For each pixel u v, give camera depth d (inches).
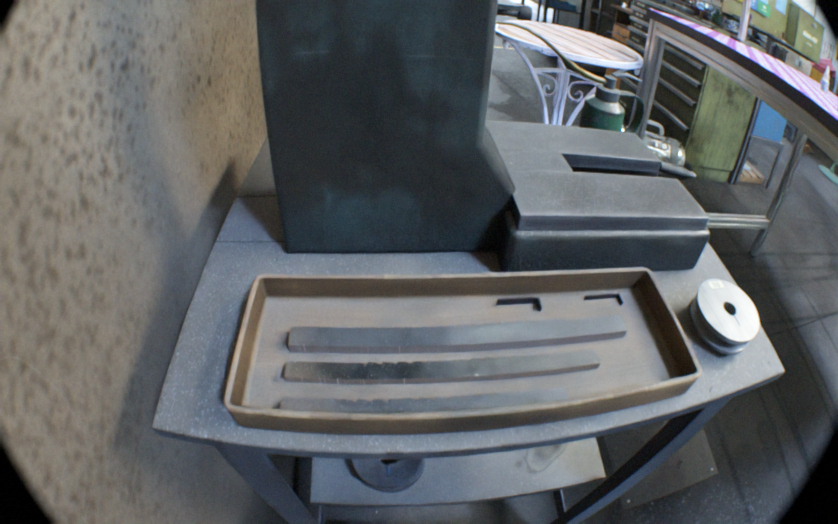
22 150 6.39
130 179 12.20
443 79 10.12
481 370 9.91
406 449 8.61
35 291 7.05
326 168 11.51
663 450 13.61
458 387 9.78
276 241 14.00
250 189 16.39
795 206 76.52
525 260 12.40
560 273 11.80
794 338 43.90
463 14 9.07
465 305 11.88
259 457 10.66
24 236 6.69
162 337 14.29
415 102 10.48
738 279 54.98
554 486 18.23
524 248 12.10
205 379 9.57
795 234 66.32
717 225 53.54
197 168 18.15
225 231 14.26
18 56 5.47
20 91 5.90
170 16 13.33
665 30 34.27
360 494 17.98
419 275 11.57
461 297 12.05
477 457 19.83
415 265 13.32
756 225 54.19
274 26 8.93
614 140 16.08
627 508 29.84
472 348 10.57
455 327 10.86
